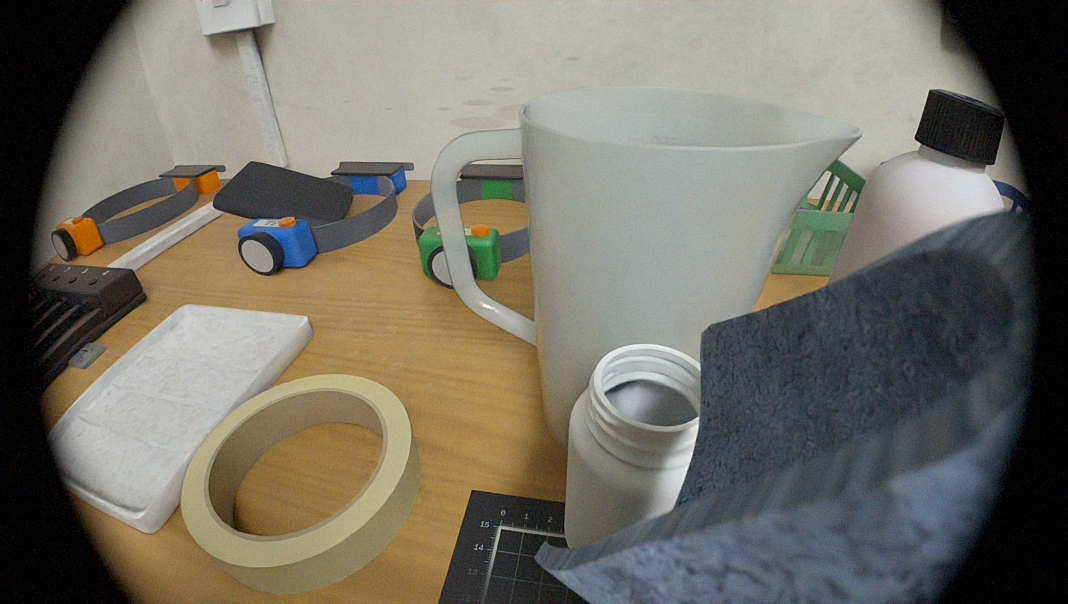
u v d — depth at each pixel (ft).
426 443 0.707
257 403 0.673
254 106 1.692
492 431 0.726
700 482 0.281
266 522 0.587
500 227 1.379
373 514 0.522
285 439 0.712
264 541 0.487
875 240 0.459
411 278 1.134
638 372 0.476
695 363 0.429
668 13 1.352
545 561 0.245
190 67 1.676
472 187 1.538
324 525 0.508
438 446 0.702
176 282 1.147
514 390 0.801
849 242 0.506
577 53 1.468
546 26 1.433
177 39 1.609
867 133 1.440
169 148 1.909
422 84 1.606
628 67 1.468
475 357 0.877
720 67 1.417
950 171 0.396
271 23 1.516
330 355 0.889
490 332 0.943
